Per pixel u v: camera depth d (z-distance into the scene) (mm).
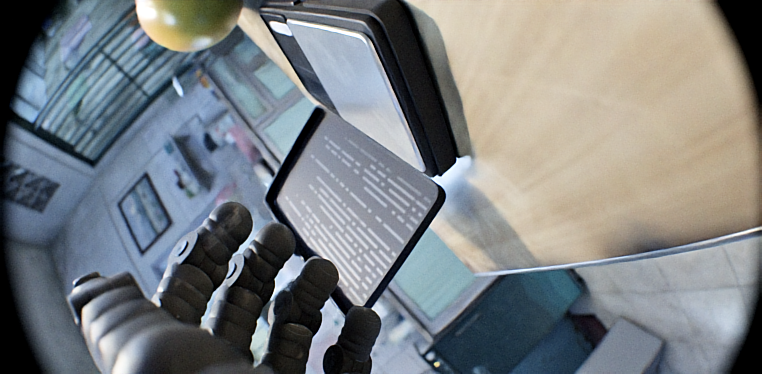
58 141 1727
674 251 65
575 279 1703
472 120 111
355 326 92
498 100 91
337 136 206
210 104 2218
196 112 2435
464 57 89
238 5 177
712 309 824
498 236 165
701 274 827
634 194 68
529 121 86
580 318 2049
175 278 68
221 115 2446
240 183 2329
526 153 98
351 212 183
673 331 1143
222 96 1836
